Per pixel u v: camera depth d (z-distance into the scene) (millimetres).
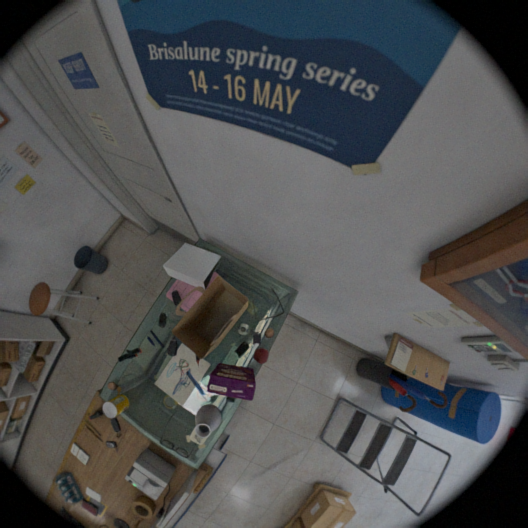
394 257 378
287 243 606
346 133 224
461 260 212
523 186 106
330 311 1016
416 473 1019
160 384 701
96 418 633
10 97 531
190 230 1027
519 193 115
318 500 946
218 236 908
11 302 1087
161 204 1279
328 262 568
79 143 870
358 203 320
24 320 1176
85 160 969
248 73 209
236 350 754
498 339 303
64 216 1377
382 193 272
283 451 1259
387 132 189
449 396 766
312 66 167
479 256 178
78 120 740
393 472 717
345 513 778
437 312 434
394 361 699
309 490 1084
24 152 812
